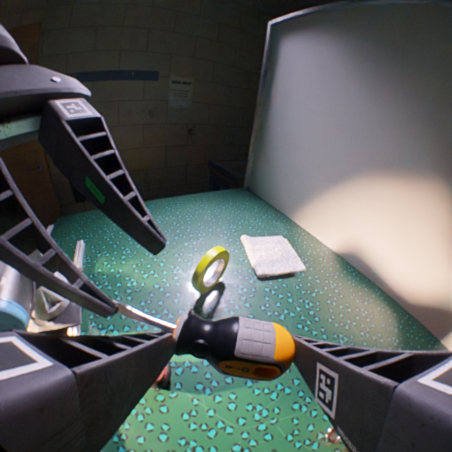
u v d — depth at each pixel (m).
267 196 0.939
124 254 0.509
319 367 0.053
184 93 1.319
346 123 0.505
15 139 0.058
